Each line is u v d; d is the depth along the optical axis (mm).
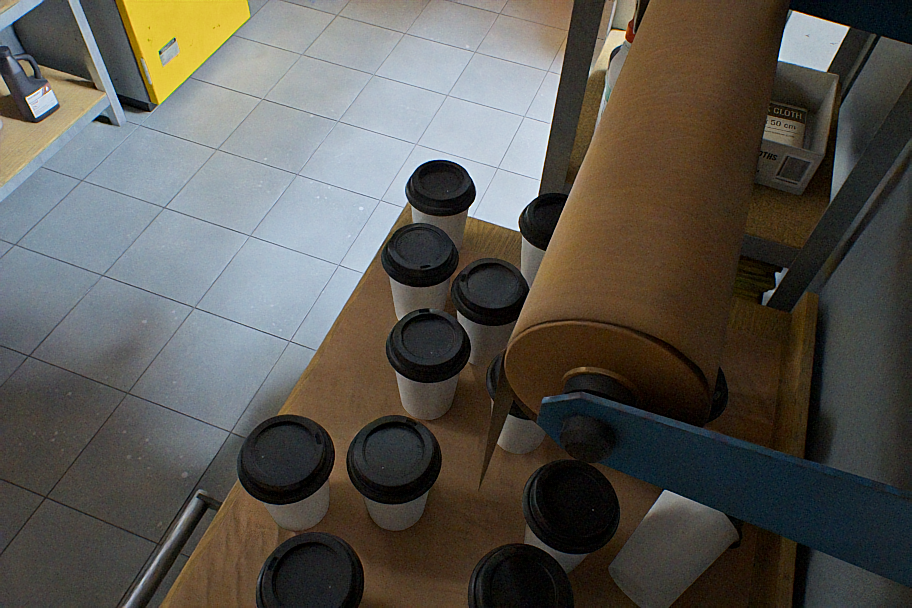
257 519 808
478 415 900
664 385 346
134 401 1876
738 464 330
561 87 933
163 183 2357
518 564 665
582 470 721
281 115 2592
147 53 2356
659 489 853
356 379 923
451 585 775
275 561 675
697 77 444
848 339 864
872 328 802
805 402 877
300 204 2331
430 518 818
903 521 317
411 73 2779
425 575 780
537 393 391
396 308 957
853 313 876
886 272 817
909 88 783
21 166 2175
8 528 1668
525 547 668
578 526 686
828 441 820
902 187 856
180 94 2633
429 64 2819
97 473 1755
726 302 371
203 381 1921
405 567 784
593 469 718
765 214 1026
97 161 2403
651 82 453
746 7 495
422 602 763
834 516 333
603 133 449
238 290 2109
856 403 778
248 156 2454
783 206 1038
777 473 324
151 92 2454
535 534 697
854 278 914
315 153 2480
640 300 336
